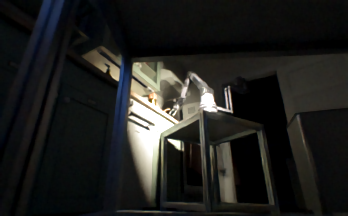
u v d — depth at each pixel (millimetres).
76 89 1093
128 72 767
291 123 1970
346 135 1587
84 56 1875
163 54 788
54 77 315
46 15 335
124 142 684
